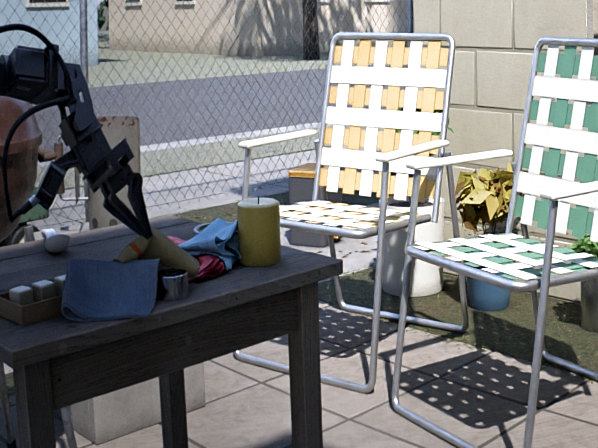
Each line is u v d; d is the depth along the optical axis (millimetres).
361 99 3472
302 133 3422
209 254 1488
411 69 3392
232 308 1419
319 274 1513
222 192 5986
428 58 3369
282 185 6248
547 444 2543
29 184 2016
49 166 1236
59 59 1239
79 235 1670
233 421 2650
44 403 1149
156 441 2488
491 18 3982
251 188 6132
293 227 2996
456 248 2705
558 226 2851
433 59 3359
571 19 3740
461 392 2905
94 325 1192
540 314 2335
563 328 3490
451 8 4113
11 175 1934
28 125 2003
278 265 1513
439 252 2640
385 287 3932
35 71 1213
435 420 2701
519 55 3903
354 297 3860
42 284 1229
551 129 2945
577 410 2764
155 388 2593
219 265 1447
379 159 2898
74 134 1267
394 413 2744
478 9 4022
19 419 1146
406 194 3318
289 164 7076
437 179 3262
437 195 3253
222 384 2915
